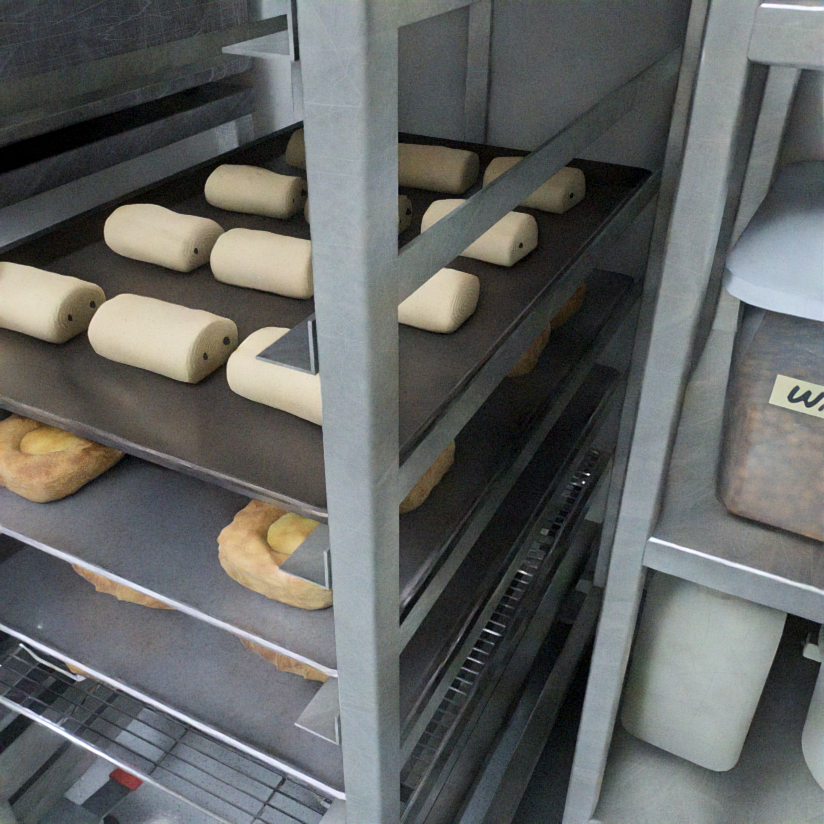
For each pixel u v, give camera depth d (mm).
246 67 1024
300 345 349
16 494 627
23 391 530
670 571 653
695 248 522
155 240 671
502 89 944
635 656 875
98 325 548
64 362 560
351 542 370
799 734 932
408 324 601
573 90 909
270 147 928
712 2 455
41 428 660
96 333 549
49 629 669
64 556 548
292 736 590
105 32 825
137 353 536
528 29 900
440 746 694
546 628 979
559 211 786
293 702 613
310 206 294
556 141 526
